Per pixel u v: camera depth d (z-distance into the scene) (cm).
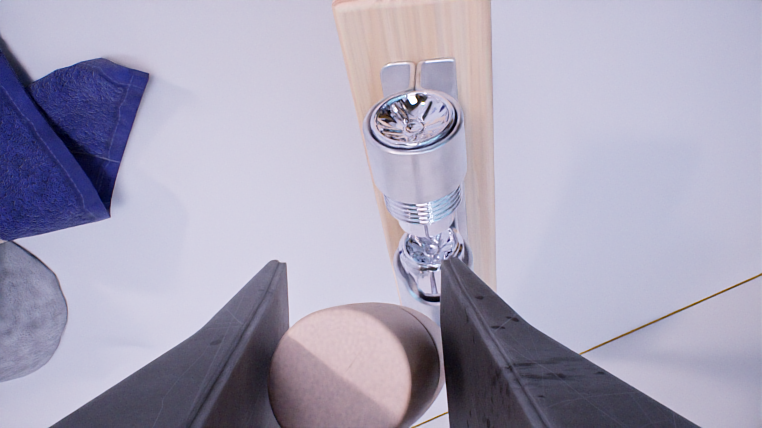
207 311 39.4
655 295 41.9
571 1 30.4
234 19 29.6
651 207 37.8
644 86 33.3
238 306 7.9
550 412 5.5
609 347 43.7
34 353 37.3
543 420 5.4
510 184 36.0
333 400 7.4
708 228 39.1
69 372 41.3
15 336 35.5
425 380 8.2
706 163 36.4
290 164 34.1
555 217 37.6
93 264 36.7
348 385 7.4
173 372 6.2
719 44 32.3
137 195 34.4
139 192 34.3
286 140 33.3
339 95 32.1
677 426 5.2
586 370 6.2
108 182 33.1
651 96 33.7
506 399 6.2
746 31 32.1
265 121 32.6
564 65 32.2
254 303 8.0
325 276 38.6
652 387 39.8
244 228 36.2
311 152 33.8
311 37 30.3
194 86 31.2
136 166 33.4
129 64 30.3
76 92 29.6
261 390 7.8
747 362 37.8
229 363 6.5
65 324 38.4
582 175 36.1
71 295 37.8
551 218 37.6
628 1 30.7
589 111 33.8
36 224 29.5
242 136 32.9
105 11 28.9
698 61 32.8
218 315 7.6
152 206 34.8
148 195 34.4
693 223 38.8
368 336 7.5
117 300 38.3
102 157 32.2
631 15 31.1
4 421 43.4
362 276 38.9
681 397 38.4
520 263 39.4
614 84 33.1
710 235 39.4
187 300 38.8
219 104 31.8
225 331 7.2
